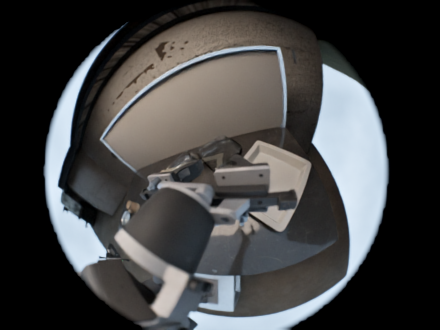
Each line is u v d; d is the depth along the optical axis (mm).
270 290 502
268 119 611
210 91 474
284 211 340
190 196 64
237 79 417
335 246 420
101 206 1618
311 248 221
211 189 73
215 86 452
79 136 572
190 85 436
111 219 1909
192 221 54
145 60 387
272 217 361
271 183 443
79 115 369
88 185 1230
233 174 79
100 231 1810
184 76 389
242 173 76
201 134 709
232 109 567
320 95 532
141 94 415
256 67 347
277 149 476
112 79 386
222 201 79
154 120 579
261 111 568
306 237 260
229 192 78
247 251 323
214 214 67
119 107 669
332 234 196
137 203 635
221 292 403
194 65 345
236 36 304
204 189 70
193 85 438
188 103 523
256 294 522
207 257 351
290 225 319
